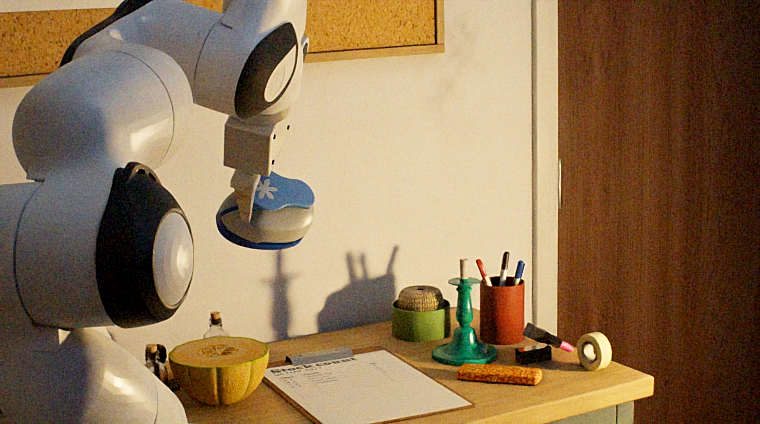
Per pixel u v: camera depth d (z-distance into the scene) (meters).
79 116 1.006
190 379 1.839
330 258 2.232
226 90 1.312
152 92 1.073
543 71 2.377
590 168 2.487
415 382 1.955
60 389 0.984
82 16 1.936
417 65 2.258
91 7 1.939
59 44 1.925
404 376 1.983
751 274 2.755
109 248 0.949
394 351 2.118
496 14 2.323
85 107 1.009
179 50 1.315
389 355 2.085
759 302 2.781
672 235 2.621
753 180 2.714
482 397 1.896
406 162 2.278
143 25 1.316
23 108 1.021
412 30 2.223
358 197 2.241
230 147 1.495
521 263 2.111
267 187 1.592
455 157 2.327
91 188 0.984
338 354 2.078
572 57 2.425
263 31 1.325
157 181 1.033
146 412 1.055
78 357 0.995
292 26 1.364
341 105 2.196
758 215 2.738
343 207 2.229
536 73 2.372
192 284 2.112
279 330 2.204
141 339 2.082
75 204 0.973
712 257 2.688
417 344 2.151
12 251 0.965
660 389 2.672
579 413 1.898
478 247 2.382
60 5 1.915
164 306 0.976
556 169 2.430
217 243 2.123
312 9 2.123
